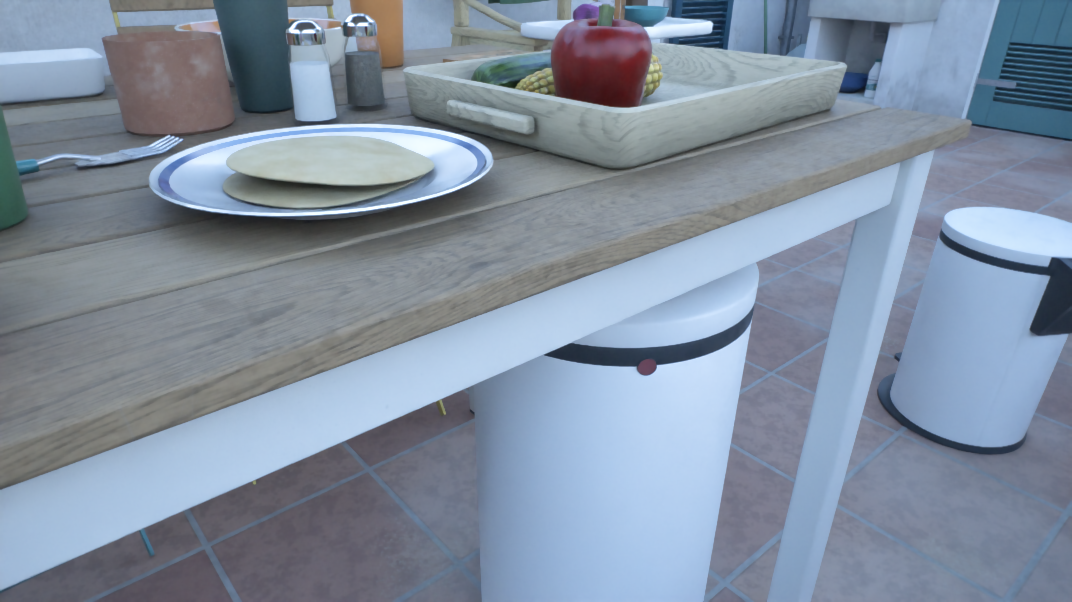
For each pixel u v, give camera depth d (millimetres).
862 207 641
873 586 1085
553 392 651
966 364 1321
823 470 834
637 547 726
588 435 660
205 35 619
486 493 798
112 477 273
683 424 667
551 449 682
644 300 467
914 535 1182
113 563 1114
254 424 306
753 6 4751
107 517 278
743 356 707
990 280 1246
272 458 319
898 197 674
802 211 568
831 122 652
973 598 1066
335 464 1334
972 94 4045
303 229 388
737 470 1328
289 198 396
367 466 1329
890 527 1198
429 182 444
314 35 590
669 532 732
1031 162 3365
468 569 1109
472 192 451
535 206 427
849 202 619
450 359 370
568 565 744
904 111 702
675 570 768
